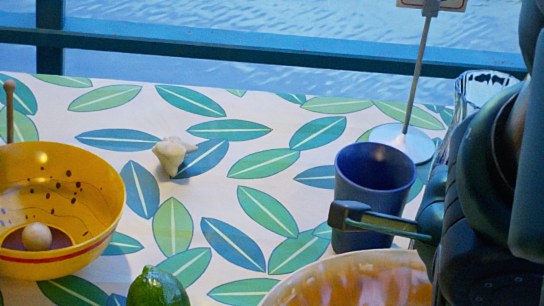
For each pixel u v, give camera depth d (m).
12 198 1.104
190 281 1.075
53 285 1.052
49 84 1.301
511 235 0.340
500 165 0.523
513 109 0.511
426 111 1.339
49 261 0.992
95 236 1.004
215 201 1.171
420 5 1.179
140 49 1.801
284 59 1.818
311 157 1.246
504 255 0.546
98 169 1.094
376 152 1.116
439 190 0.800
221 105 1.304
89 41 1.791
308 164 1.236
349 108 1.327
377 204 1.063
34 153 1.104
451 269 0.566
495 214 0.530
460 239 0.565
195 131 1.260
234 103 1.310
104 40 1.790
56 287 1.050
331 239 1.132
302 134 1.277
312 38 1.845
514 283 0.560
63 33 1.783
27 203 1.108
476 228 0.550
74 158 1.104
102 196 1.094
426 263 0.799
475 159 0.540
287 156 1.243
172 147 1.180
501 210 0.530
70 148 1.101
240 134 1.265
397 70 1.834
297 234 1.144
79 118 1.257
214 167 1.214
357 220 0.797
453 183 0.592
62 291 1.047
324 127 1.292
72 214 1.105
